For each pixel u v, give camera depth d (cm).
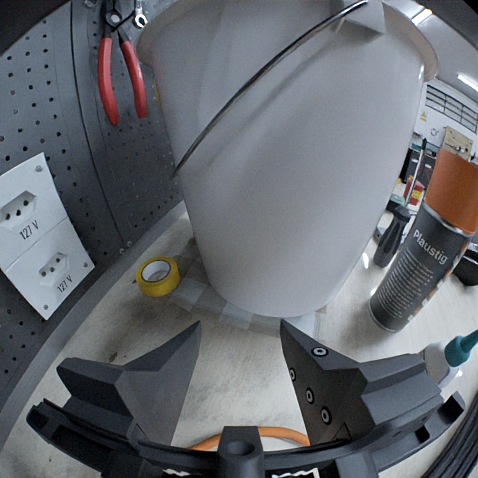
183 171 14.2
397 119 6.6
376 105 6.1
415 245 12.6
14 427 7.8
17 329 11.6
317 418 5.9
